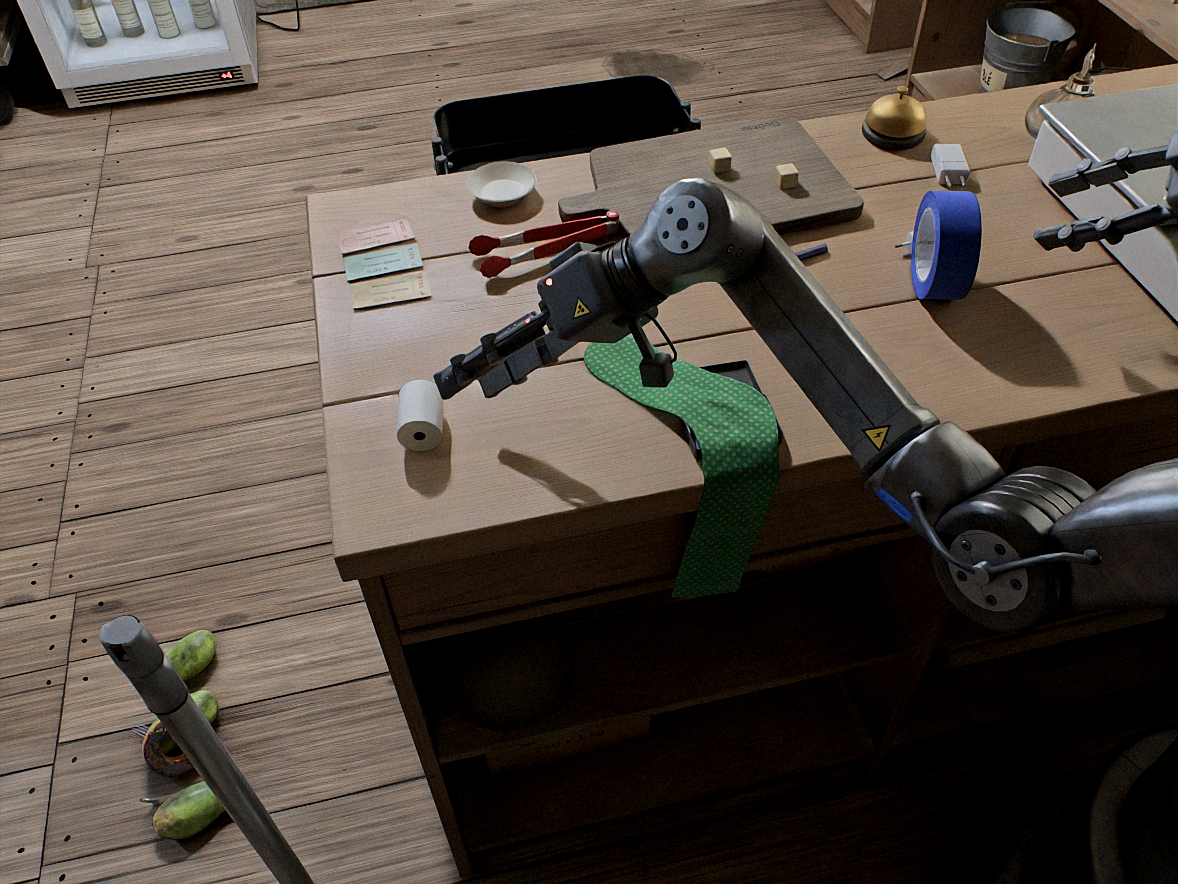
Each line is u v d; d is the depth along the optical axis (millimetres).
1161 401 1038
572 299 844
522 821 1575
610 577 1092
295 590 2001
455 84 3343
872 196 1272
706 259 794
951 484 746
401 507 952
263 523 2117
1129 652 1747
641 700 1359
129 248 2777
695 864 1623
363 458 995
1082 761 1722
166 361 2463
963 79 3041
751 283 851
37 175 3039
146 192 2961
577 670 1392
